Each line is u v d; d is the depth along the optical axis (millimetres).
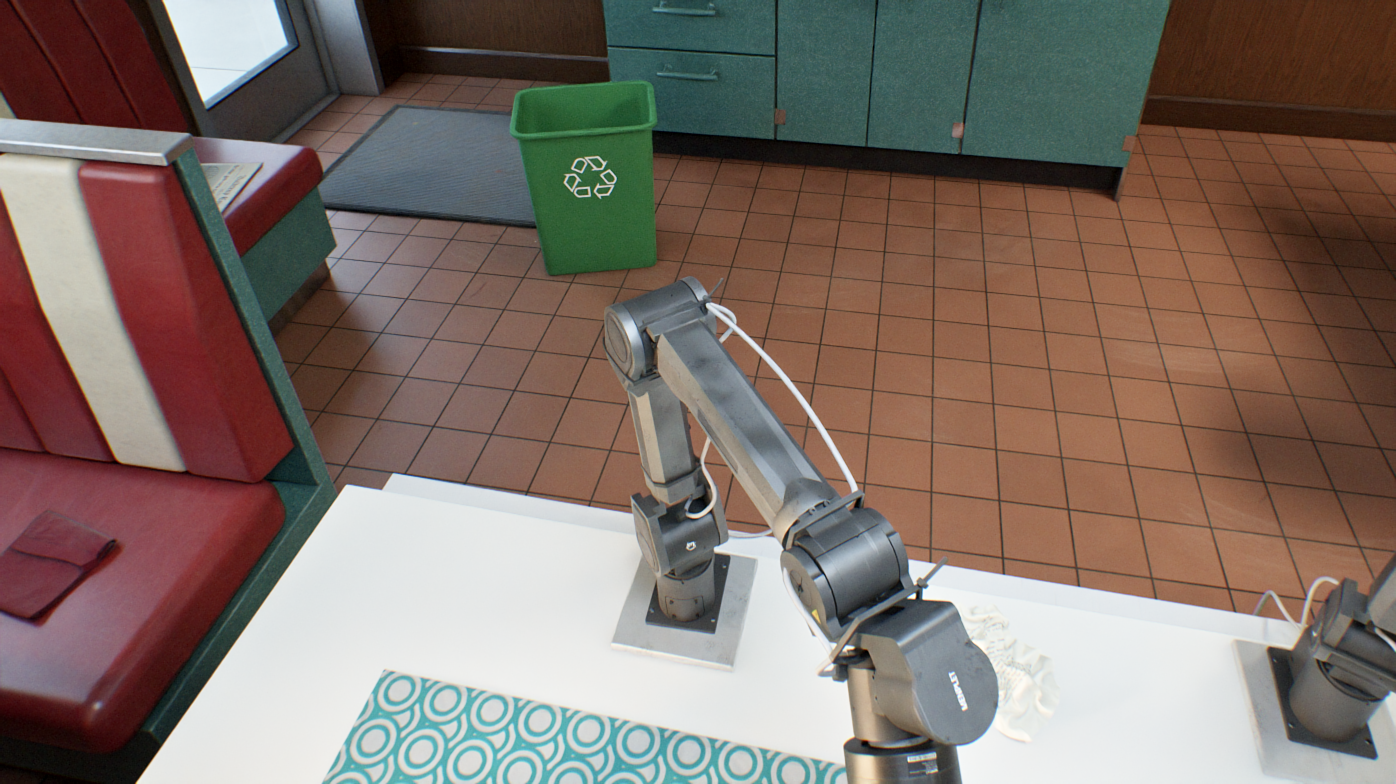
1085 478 2081
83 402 1465
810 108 3004
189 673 1370
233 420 1423
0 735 1416
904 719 542
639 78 3050
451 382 2360
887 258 2781
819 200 3051
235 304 1406
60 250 1307
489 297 2646
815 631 592
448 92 3753
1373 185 3098
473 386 2347
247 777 890
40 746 1414
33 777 1573
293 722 934
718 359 733
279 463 1635
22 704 1222
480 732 922
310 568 1083
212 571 1402
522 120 2582
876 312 2573
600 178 2534
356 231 2931
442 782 883
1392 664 814
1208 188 3091
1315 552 1912
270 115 3402
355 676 973
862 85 2923
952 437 2188
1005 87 2841
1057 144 2922
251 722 934
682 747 908
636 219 2636
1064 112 2854
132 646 1283
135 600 1338
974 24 2743
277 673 977
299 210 2496
